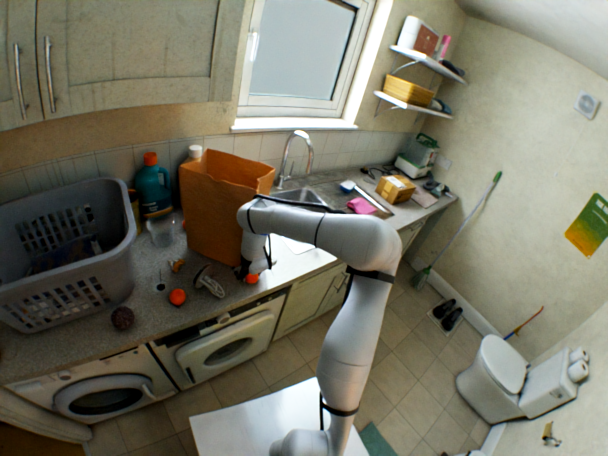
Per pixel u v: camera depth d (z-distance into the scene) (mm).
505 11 969
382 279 385
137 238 870
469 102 1668
